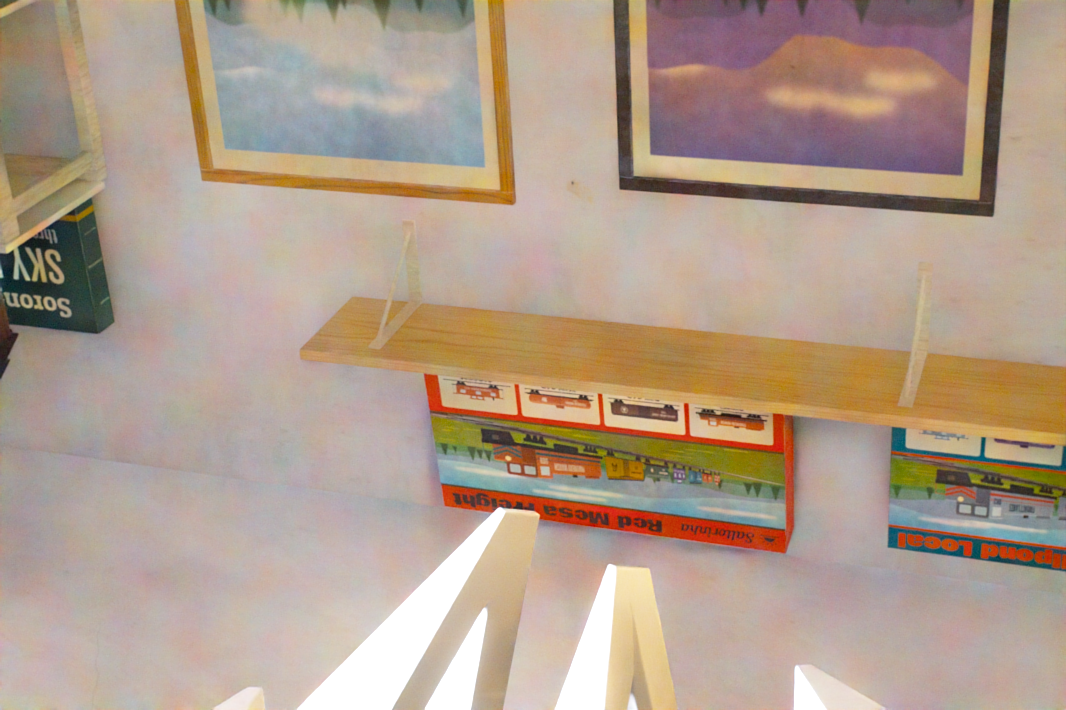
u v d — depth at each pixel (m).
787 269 2.570
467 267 2.755
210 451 3.115
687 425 2.629
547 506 2.820
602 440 2.701
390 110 2.664
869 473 2.683
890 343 2.570
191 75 2.744
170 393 3.084
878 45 2.364
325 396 2.970
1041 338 2.487
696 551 2.828
